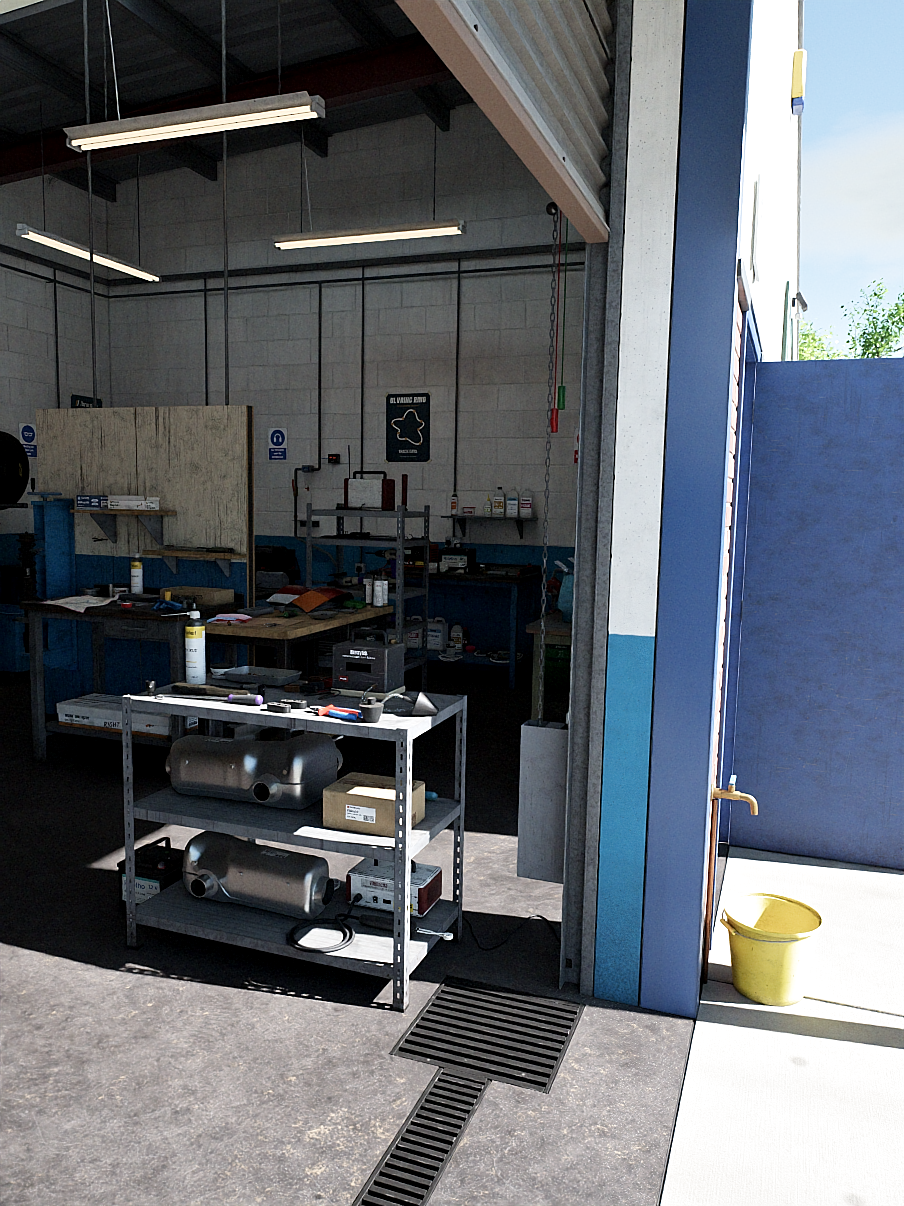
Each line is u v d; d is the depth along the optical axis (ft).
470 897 11.397
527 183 24.511
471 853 12.814
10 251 25.645
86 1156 6.826
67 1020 8.575
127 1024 8.530
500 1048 8.273
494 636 26.176
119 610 15.565
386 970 8.842
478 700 22.576
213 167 27.567
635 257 8.282
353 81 21.092
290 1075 7.828
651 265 8.241
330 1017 8.711
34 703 16.583
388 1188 6.614
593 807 8.958
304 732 16.219
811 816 12.819
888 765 12.400
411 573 24.516
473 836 13.462
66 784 15.476
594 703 8.846
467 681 24.903
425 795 10.090
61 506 18.059
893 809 12.436
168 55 21.498
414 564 25.636
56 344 27.579
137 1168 6.715
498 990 9.260
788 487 12.479
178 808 9.716
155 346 29.191
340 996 9.080
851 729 12.517
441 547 26.462
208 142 26.456
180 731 15.552
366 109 24.790
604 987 9.112
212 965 9.628
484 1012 8.848
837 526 12.314
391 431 26.624
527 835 9.565
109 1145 6.946
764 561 12.687
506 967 9.708
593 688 8.835
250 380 28.099
